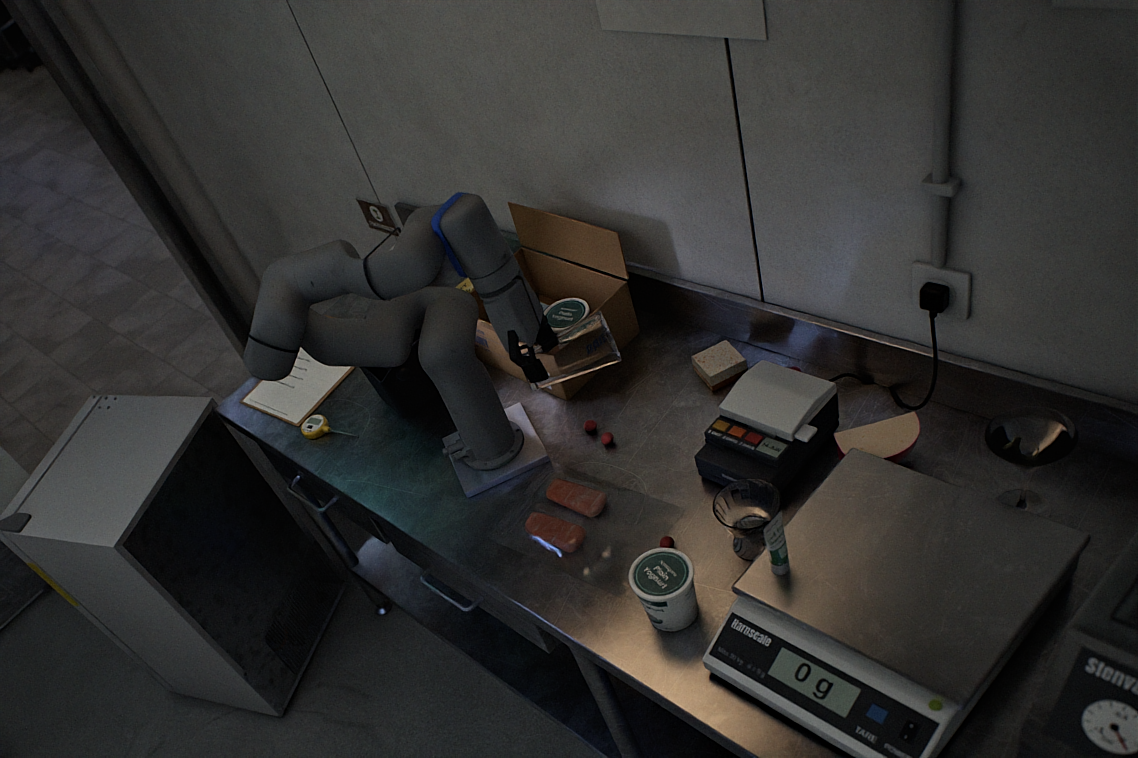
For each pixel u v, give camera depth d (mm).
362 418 2087
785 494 1560
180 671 2794
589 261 1894
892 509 1357
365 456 2004
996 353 1435
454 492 1841
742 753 1334
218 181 3238
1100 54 1047
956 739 1229
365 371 2006
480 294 1470
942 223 1320
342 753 2648
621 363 1896
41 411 4448
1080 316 1292
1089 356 1326
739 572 1500
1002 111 1169
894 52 1213
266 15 2243
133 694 3084
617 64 1565
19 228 5987
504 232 2158
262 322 1518
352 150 2413
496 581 1667
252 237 3392
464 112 1959
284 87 2432
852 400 1630
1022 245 1278
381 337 1648
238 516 2558
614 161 1739
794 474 1560
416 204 2376
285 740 2748
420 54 1925
